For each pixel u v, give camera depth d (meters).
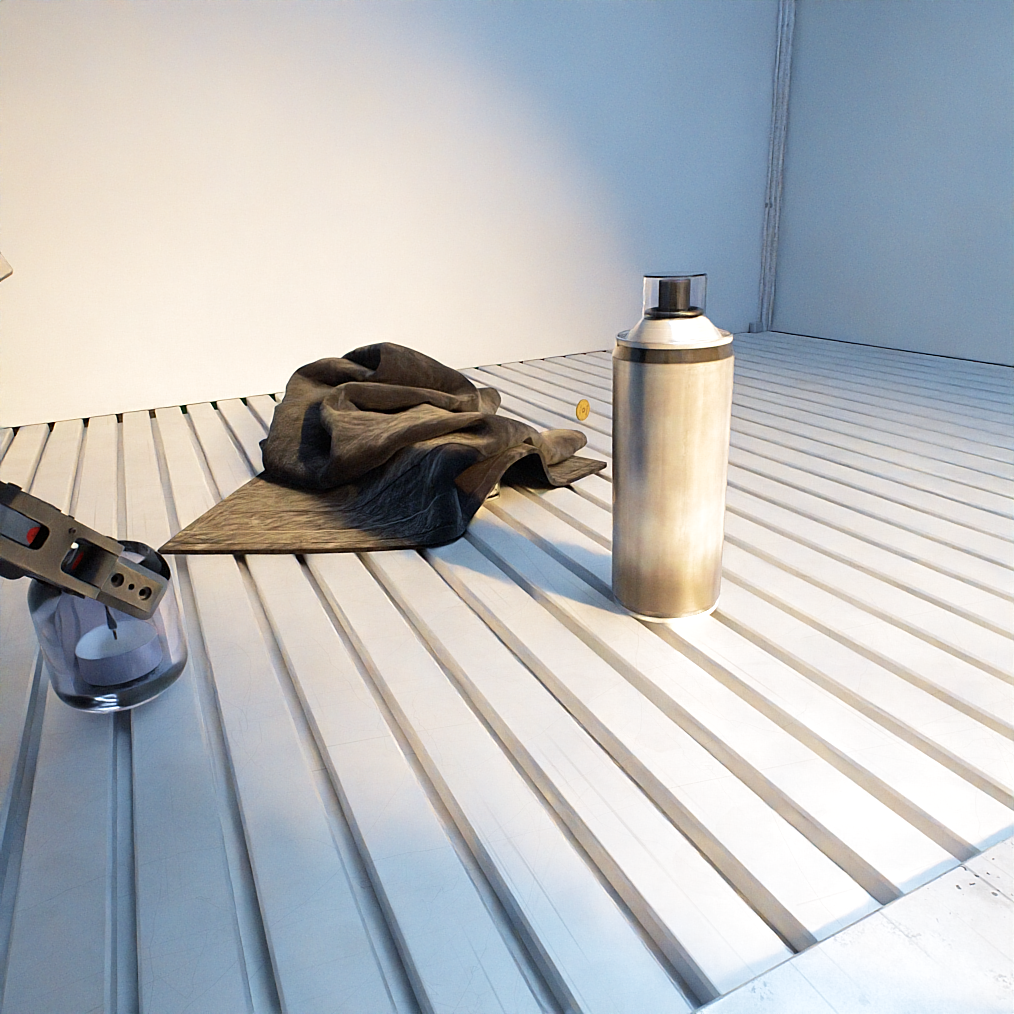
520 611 0.464
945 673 0.384
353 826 0.307
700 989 0.241
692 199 1.305
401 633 0.445
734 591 0.476
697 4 1.203
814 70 1.249
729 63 1.258
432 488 0.573
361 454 0.619
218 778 0.353
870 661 0.397
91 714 0.384
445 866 0.284
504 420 0.598
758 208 1.369
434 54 1.059
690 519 0.419
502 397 1.013
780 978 0.224
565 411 0.927
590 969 0.243
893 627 0.428
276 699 0.389
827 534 0.551
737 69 1.267
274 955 0.252
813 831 0.298
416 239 1.125
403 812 0.311
